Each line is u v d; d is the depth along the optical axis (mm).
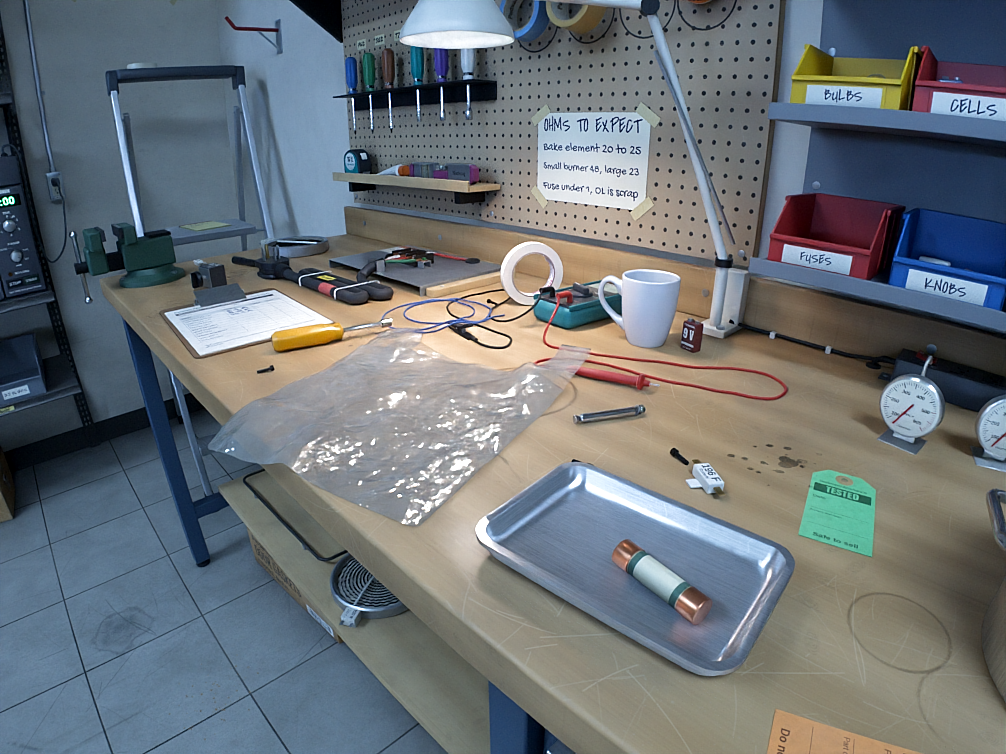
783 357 787
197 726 1131
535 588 388
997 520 277
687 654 307
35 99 1731
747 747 272
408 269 1180
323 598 1226
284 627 1419
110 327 2178
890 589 371
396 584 423
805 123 646
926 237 668
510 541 428
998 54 550
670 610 361
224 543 1717
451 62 1206
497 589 387
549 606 372
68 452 2172
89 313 2102
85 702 1147
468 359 776
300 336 799
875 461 530
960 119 478
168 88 2057
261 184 1912
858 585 377
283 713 1184
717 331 858
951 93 479
